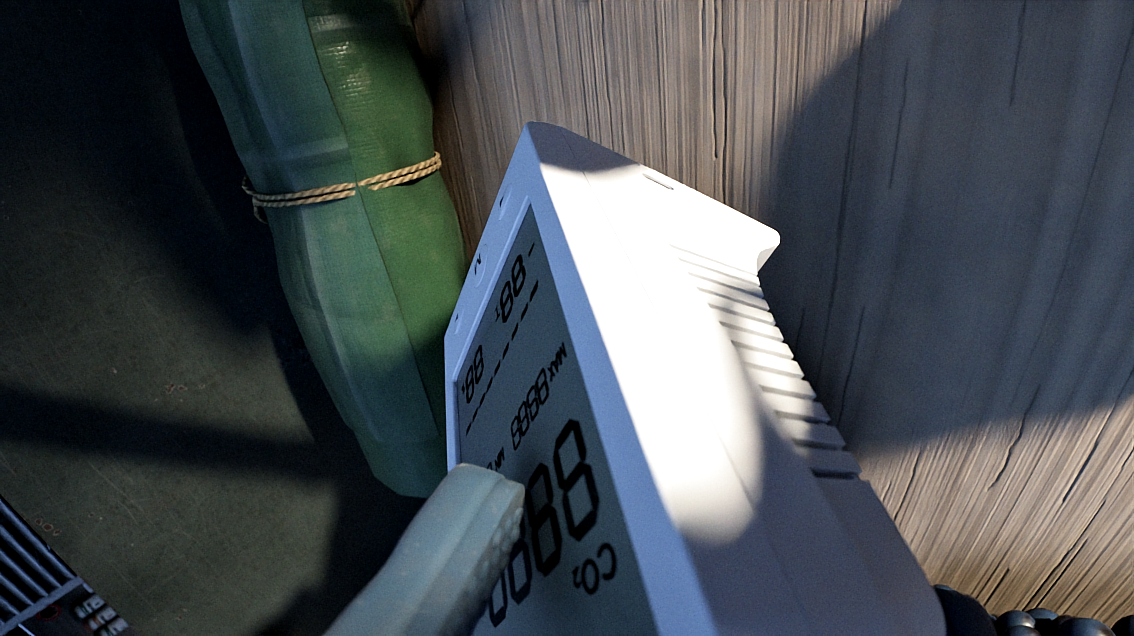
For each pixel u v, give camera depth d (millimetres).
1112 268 151
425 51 291
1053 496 195
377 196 258
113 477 323
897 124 174
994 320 183
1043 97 143
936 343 201
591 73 238
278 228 274
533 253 105
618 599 54
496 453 102
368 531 530
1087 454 180
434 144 324
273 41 214
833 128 188
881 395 226
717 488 52
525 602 76
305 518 463
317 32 215
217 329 368
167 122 311
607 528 59
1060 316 167
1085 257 155
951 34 151
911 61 162
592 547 61
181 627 377
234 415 391
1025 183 157
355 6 223
